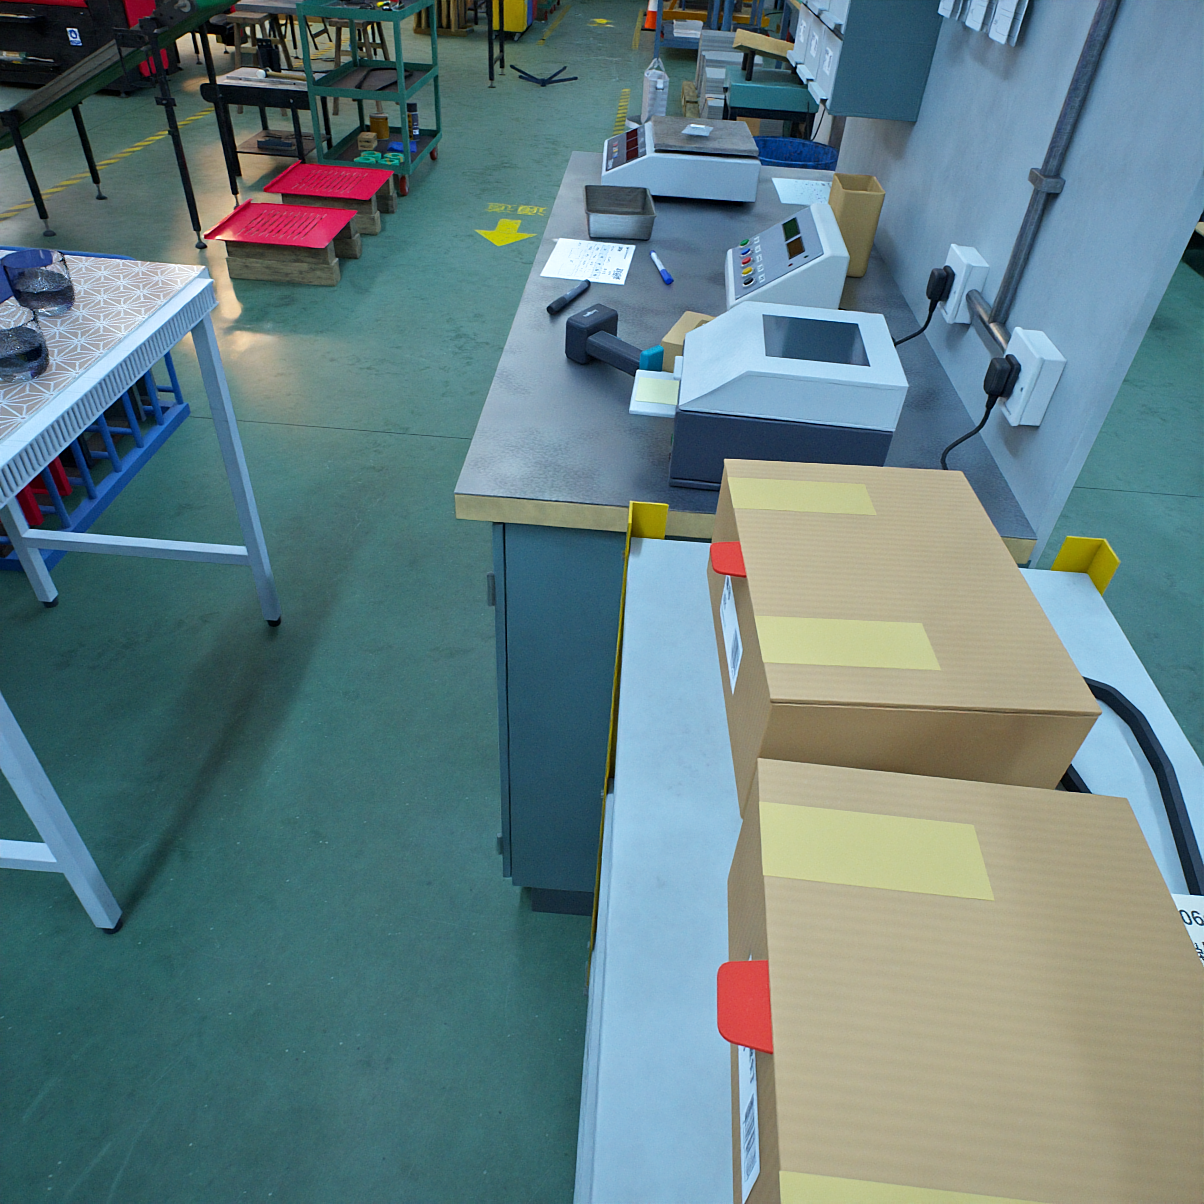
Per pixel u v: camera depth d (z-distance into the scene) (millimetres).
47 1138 1263
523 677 1198
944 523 735
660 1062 514
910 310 1515
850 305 1517
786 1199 350
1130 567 2519
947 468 1076
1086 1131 377
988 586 671
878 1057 395
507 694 1232
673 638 799
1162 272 813
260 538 1964
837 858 475
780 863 470
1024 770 612
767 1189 382
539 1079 1364
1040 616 647
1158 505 2791
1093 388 905
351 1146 1278
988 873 474
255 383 3061
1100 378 893
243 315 3494
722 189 1899
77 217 4259
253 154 4864
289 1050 1375
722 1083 507
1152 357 3713
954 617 640
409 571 2310
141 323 1404
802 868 469
